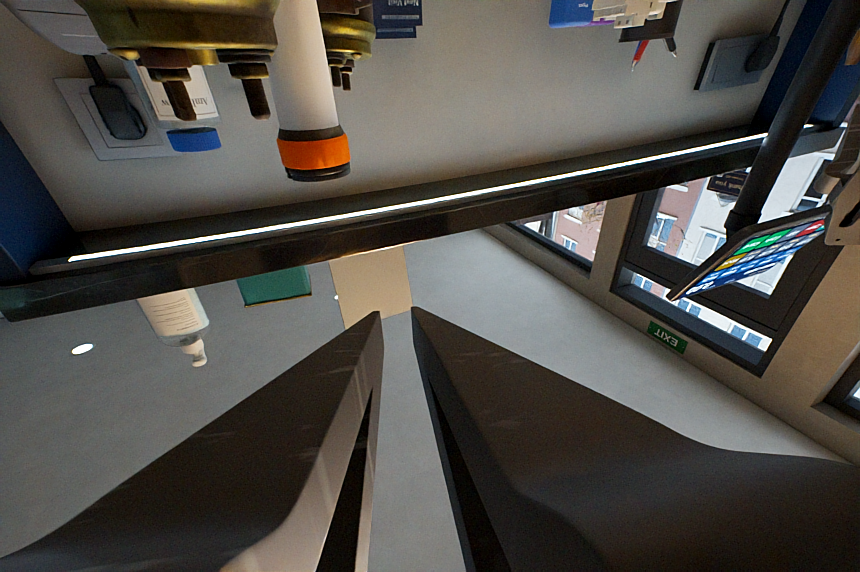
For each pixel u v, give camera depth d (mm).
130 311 3232
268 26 150
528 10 620
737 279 790
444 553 1584
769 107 917
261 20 146
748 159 774
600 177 662
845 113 834
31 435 2211
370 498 65
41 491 1928
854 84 802
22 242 424
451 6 573
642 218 2527
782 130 635
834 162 346
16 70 444
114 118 450
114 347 2832
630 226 2617
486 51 622
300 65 241
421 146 652
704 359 2371
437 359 60
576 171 702
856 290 1716
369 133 609
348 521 57
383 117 606
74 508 1843
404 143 638
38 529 1780
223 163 551
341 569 53
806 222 649
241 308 3205
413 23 515
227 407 2291
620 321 2853
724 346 2275
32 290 413
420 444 2012
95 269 432
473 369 54
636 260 2645
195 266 459
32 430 2240
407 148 644
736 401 2203
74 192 507
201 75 421
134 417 2269
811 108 615
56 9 210
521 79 668
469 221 583
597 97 747
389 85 588
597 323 2842
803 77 602
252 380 2473
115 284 437
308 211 578
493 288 3322
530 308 3040
